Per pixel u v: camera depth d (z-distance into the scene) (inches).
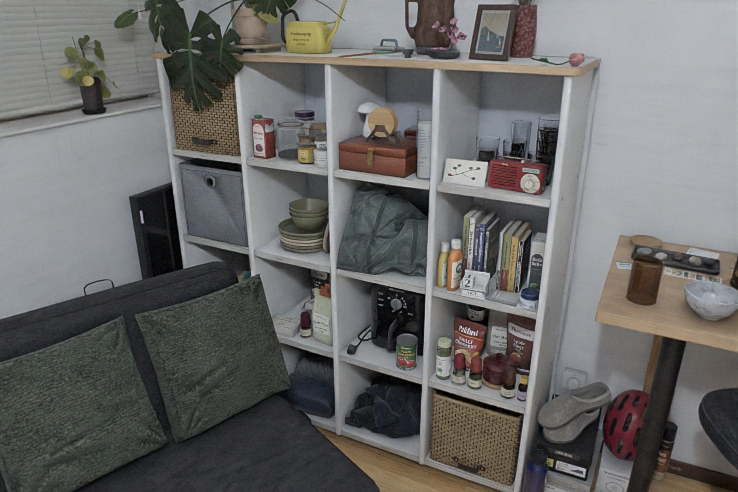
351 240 76.58
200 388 68.38
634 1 65.95
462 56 69.12
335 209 76.22
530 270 69.90
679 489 80.19
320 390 92.80
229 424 71.78
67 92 78.27
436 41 69.27
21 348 62.64
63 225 76.80
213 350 70.05
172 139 85.74
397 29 80.40
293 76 86.48
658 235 73.51
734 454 51.53
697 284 56.55
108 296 69.90
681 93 66.91
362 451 88.25
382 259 75.73
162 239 89.60
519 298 70.03
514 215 80.87
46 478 57.38
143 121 85.87
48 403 59.13
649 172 71.51
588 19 68.88
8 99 71.11
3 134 66.81
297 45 74.00
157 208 87.59
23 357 60.23
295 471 64.46
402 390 91.41
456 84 68.28
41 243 74.31
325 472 64.35
